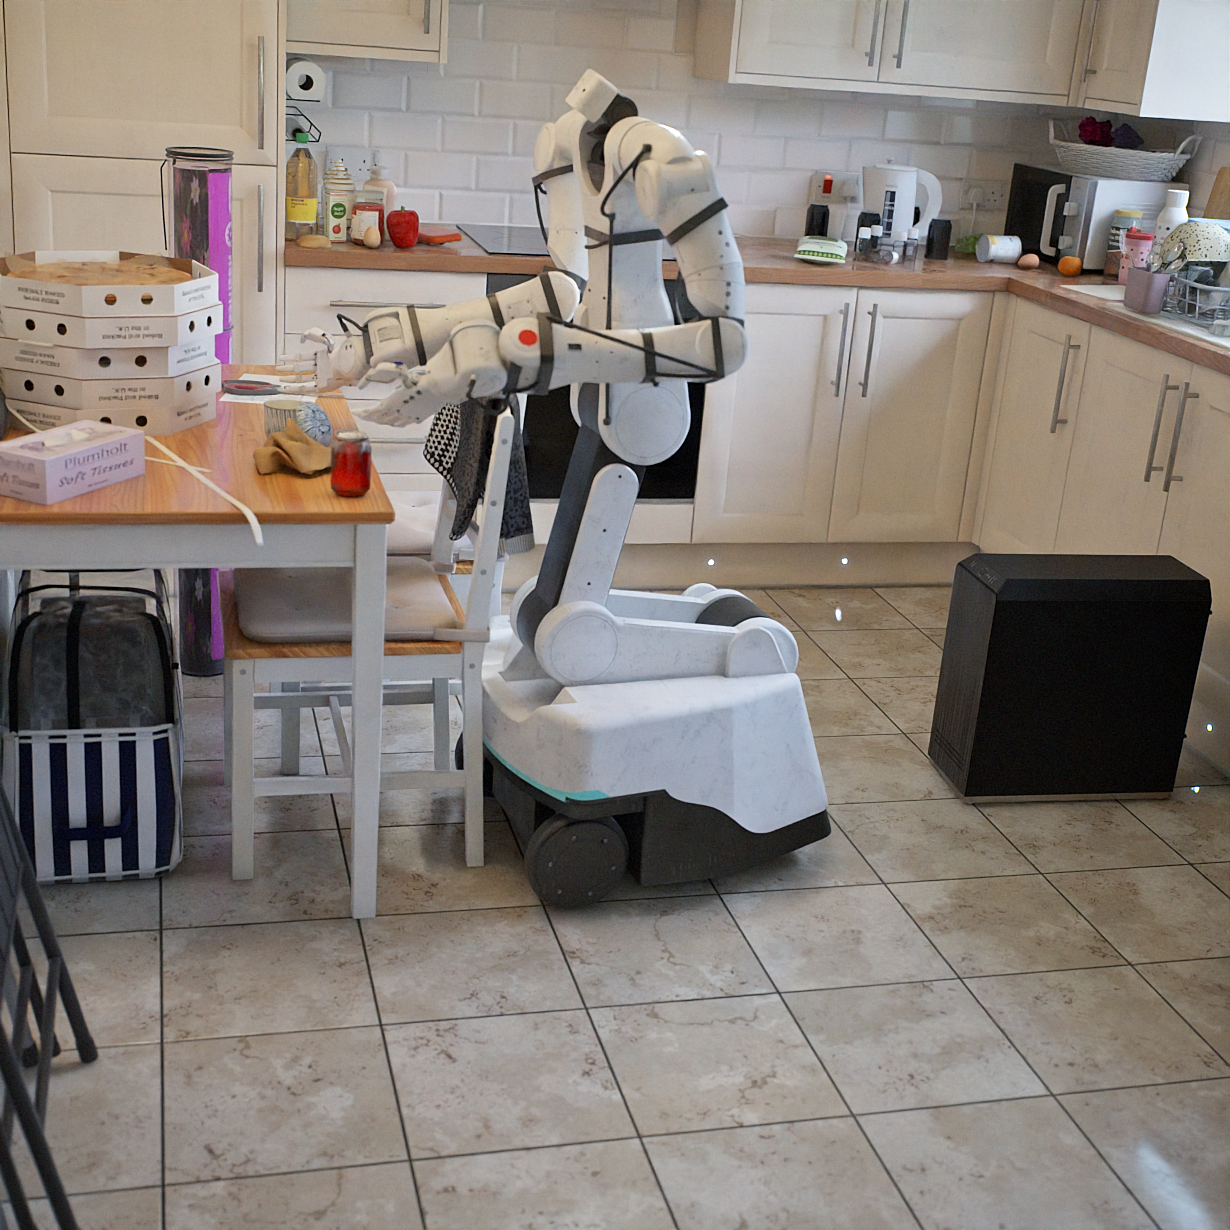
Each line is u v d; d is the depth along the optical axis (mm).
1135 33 4441
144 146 3910
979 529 4780
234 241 4039
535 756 2929
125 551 2605
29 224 3906
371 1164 2317
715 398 4481
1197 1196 2384
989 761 3500
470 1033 2624
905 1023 2742
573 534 2956
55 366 2914
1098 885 3241
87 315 2875
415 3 4196
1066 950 3000
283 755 3411
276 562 2669
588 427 2965
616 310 2810
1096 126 4800
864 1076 2595
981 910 3114
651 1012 2716
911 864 3264
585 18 4622
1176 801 3629
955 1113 2524
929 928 3037
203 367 3066
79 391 2916
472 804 3077
